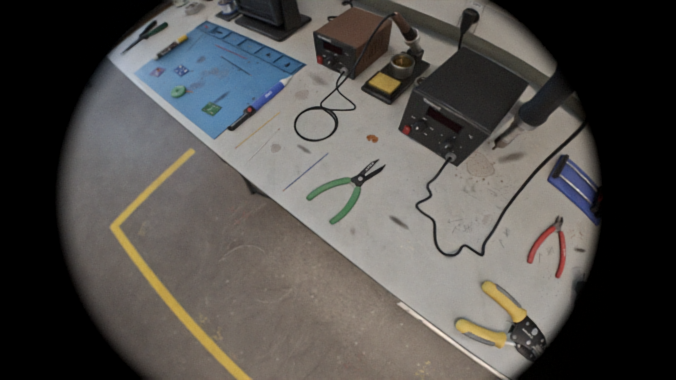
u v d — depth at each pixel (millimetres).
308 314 1059
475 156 446
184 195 1306
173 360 1015
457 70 366
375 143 470
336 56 486
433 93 352
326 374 967
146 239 1235
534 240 385
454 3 417
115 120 1565
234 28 637
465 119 333
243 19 622
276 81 542
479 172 435
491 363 326
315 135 487
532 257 368
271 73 552
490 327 346
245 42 603
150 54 639
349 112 500
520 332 325
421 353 967
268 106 521
